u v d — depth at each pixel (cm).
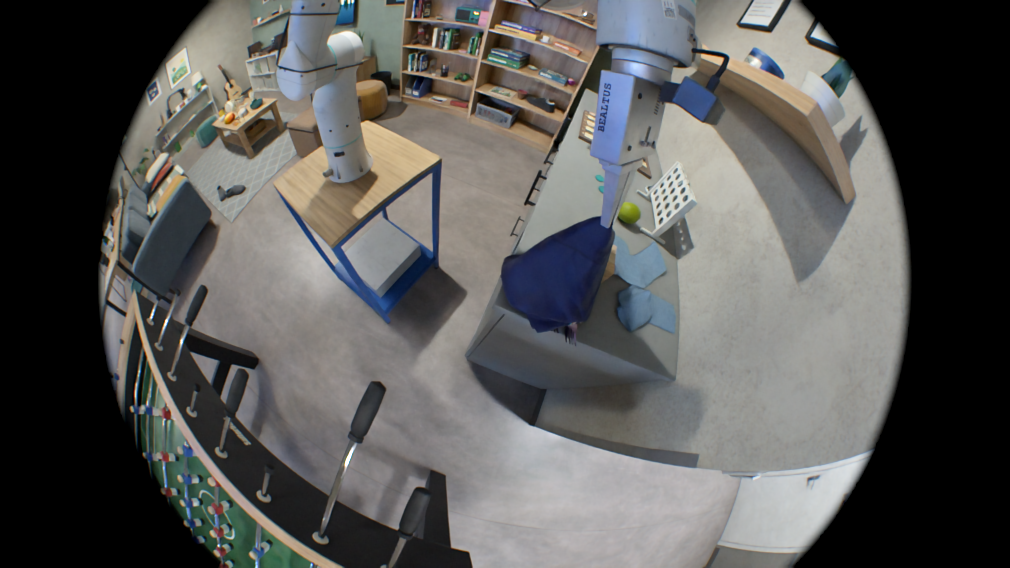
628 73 14.8
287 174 55.2
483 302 138.8
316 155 61.0
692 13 7.1
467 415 110.3
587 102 104.1
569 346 50.7
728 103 46.7
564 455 110.6
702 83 63.6
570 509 95.4
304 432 81.3
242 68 133.6
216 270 92.4
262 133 135.2
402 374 111.0
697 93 10.0
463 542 76.0
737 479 114.3
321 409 90.3
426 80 196.7
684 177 52.9
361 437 31.3
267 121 143.5
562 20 121.6
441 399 110.8
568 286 36.6
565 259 35.6
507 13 126.8
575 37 132.5
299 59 21.0
